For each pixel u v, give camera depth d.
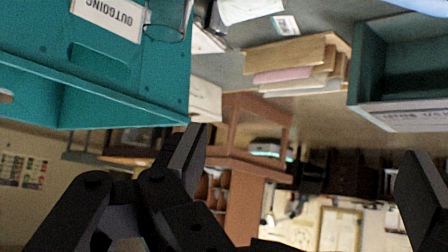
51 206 11.301
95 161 6.436
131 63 0.572
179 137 0.157
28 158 10.872
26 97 0.906
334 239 7.348
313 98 4.087
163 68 0.613
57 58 0.492
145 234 0.129
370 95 0.817
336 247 7.292
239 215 4.290
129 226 0.126
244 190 4.354
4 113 0.877
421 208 0.134
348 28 0.852
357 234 7.061
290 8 0.807
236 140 7.345
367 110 0.795
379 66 0.852
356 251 7.003
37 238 0.100
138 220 0.125
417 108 0.734
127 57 0.568
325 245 7.439
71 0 0.513
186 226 0.100
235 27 0.931
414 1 0.590
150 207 0.114
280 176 4.547
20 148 10.729
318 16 0.822
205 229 0.100
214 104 1.387
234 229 4.229
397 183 0.160
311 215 7.799
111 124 0.795
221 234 0.098
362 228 7.067
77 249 0.100
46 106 0.939
